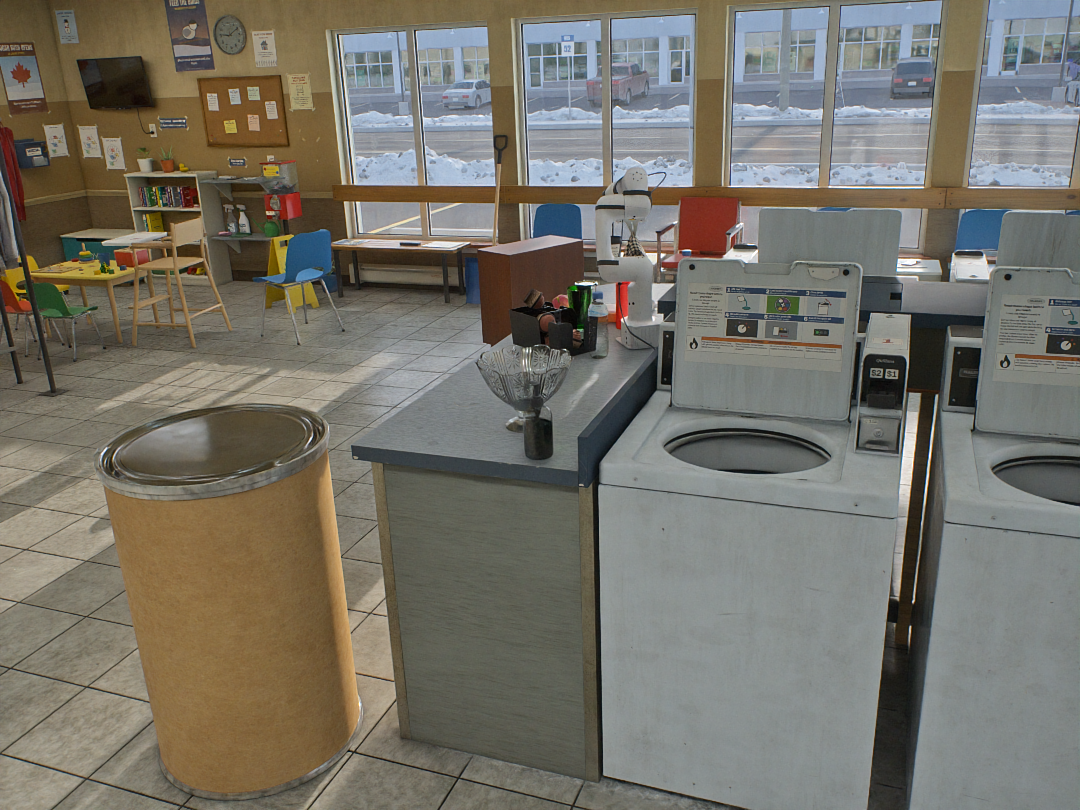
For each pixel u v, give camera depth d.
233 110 8.249
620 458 2.195
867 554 2.017
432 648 2.545
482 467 2.250
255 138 8.265
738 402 2.461
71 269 6.955
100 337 6.727
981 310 2.536
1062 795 2.059
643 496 2.162
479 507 2.335
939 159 6.429
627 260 3.018
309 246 6.577
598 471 2.234
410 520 2.425
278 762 2.490
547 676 2.437
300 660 2.447
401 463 2.331
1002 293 2.211
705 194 7.012
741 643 2.200
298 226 8.425
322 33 7.723
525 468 2.208
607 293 3.809
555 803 2.435
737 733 2.288
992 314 2.225
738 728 2.282
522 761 2.566
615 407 2.324
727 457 2.573
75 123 8.920
